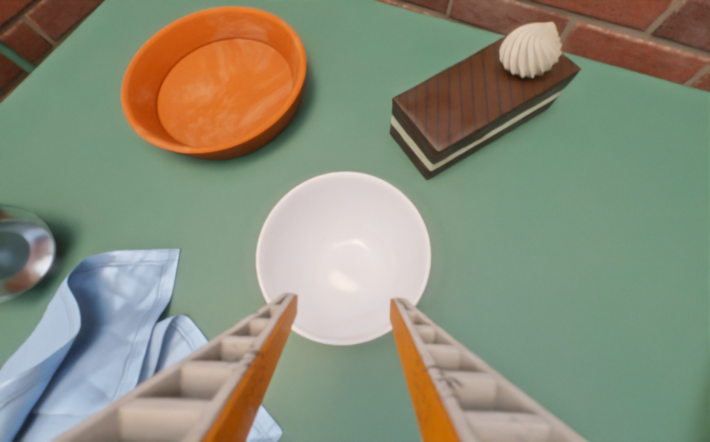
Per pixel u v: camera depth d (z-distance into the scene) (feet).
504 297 0.638
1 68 2.073
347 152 0.783
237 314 0.661
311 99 0.849
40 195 0.797
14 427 0.505
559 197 0.705
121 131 0.852
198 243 0.723
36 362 0.605
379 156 0.773
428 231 0.698
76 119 0.878
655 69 1.742
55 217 0.772
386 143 0.785
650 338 0.595
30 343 0.624
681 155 0.722
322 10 0.967
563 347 0.600
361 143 0.789
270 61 0.872
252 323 0.250
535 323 0.618
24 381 0.517
